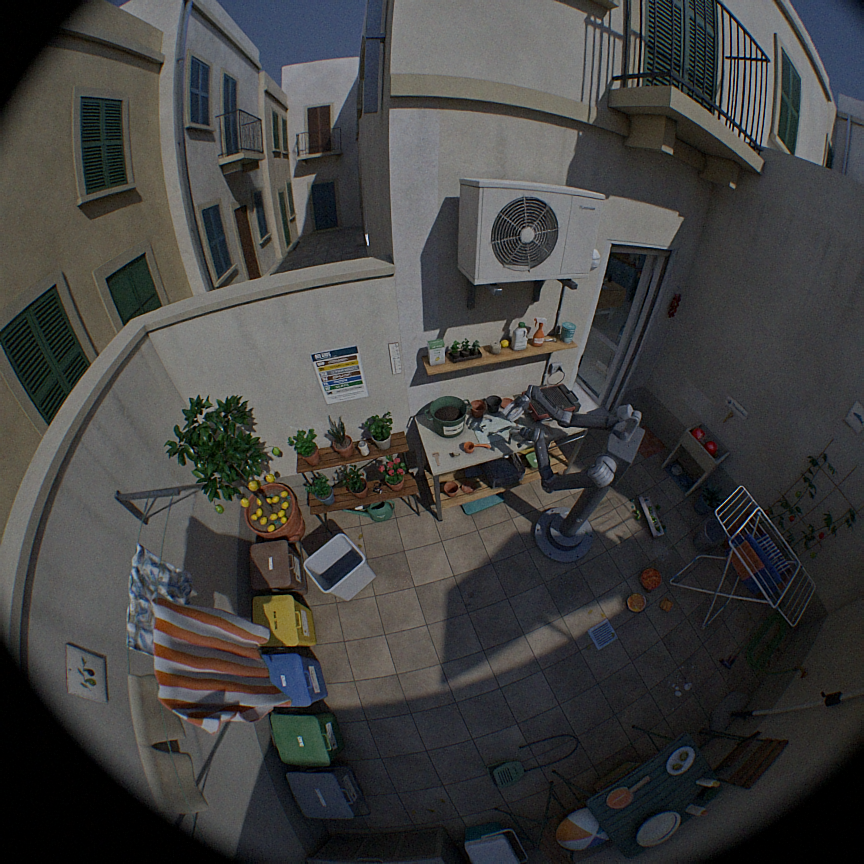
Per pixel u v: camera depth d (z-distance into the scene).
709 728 0.725
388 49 0.905
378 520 2.407
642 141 1.345
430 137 1.207
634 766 0.621
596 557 2.209
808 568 1.253
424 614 1.827
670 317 2.682
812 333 1.387
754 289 1.851
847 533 0.949
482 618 1.825
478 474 2.628
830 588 0.935
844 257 0.957
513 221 1.352
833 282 1.110
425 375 2.130
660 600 1.813
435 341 1.871
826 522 1.123
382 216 1.899
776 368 1.772
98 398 0.679
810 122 1.542
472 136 1.264
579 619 1.787
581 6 0.800
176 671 0.329
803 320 1.450
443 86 1.015
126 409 0.884
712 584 1.817
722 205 1.895
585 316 2.336
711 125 1.040
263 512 1.952
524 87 1.106
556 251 1.467
